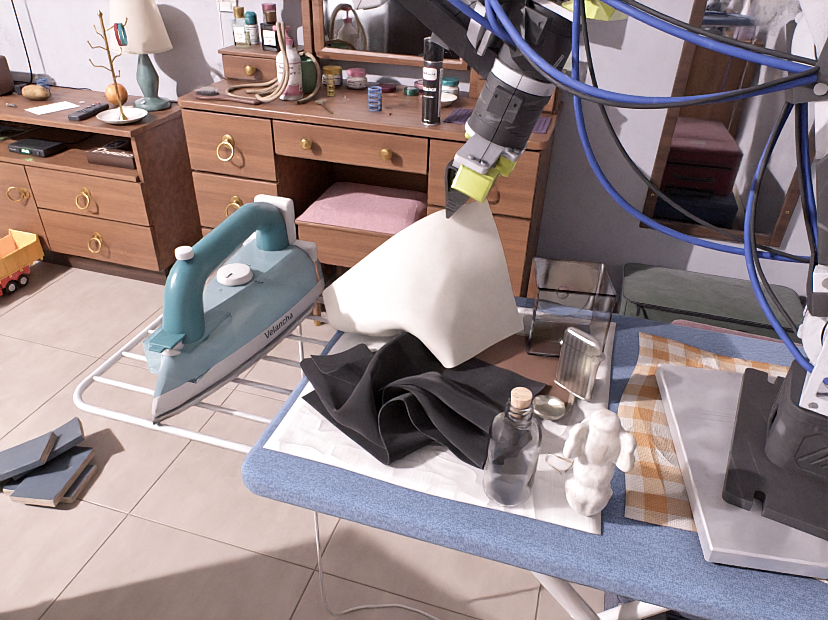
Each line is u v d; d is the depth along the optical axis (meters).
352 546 1.448
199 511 1.519
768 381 0.598
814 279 0.424
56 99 2.306
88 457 1.609
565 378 0.597
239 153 1.873
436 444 0.540
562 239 2.193
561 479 0.510
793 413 0.471
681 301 1.865
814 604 0.425
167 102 2.237
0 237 2.463
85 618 1.286
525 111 0.508
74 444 1.596
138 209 2.181
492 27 0.455
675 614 1.139
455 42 0.502
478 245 0.619
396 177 2.226
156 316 2.225
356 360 0.607
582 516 0.480
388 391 0.552
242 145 1.856
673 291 1.902
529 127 0.523
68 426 1.656
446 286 0.619
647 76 1.850
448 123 1.703
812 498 0.467
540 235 2.209
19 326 2.151
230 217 0.655
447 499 0.492
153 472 1.619
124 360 2.008
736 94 0.370
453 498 0.491
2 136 2.408
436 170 1.717
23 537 1.444
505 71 0.493
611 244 2.150
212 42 2.196
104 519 1.492
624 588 0.445
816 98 0.386
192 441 1.716
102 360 2.005
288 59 1.785
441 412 0.534
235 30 1.978
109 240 2.298
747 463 0.495
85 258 2.453
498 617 1.313
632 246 2.131
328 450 0.530
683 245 2.078
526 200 1.686
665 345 0.674
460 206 0.578
